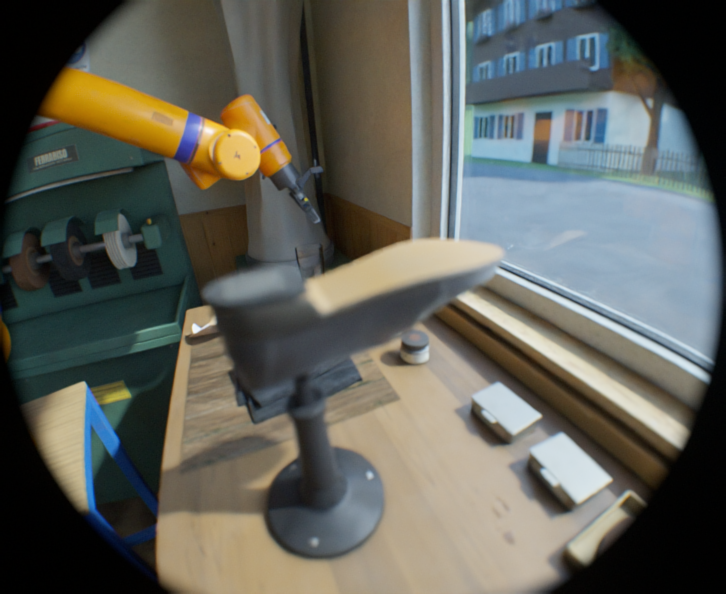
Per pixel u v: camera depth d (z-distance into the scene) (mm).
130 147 844
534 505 348
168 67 1113
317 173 878
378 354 647
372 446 452
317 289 280
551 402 485
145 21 1013
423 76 725
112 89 470
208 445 462
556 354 495
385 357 637
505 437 434
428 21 679
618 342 452
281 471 411
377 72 852
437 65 698
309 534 330
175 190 1288
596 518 316
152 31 1039
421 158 801
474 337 646
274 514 355
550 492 360
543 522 327
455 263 279
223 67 1190
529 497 359
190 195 1318
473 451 430
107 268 1151
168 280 1267
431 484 391
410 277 262
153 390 1028
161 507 369
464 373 578
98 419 775
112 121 485
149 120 515
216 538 337
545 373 502
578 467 358
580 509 332
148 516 1141
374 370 600
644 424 351
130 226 1141
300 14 952
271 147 804
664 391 389
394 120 831
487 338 609
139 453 1089
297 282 245
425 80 730
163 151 564
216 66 1178
